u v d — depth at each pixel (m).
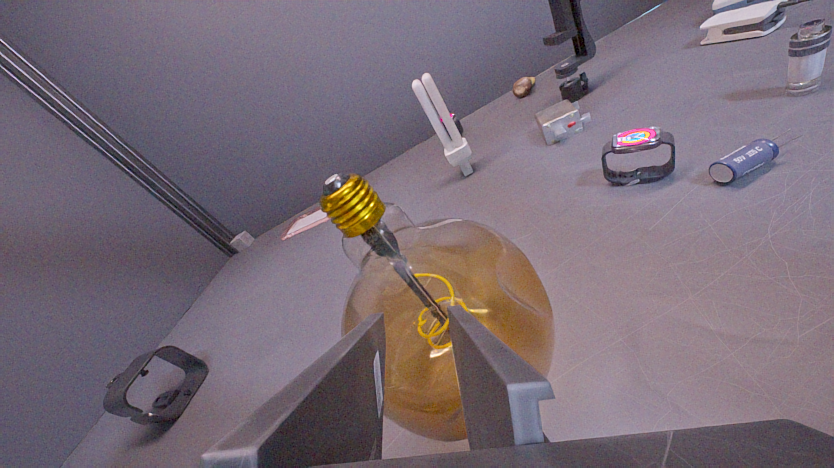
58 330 0.494
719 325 0.160
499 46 0.586
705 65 0.339
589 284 0.217
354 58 0.596
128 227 0.649
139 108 0.646
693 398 0.145
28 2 0.541
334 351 0.053
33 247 0.510
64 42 0.576
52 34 0.568
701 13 0.439
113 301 0.573
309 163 0.721
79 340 0.510
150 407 0.429
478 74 0.614
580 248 0.244
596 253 0.233
